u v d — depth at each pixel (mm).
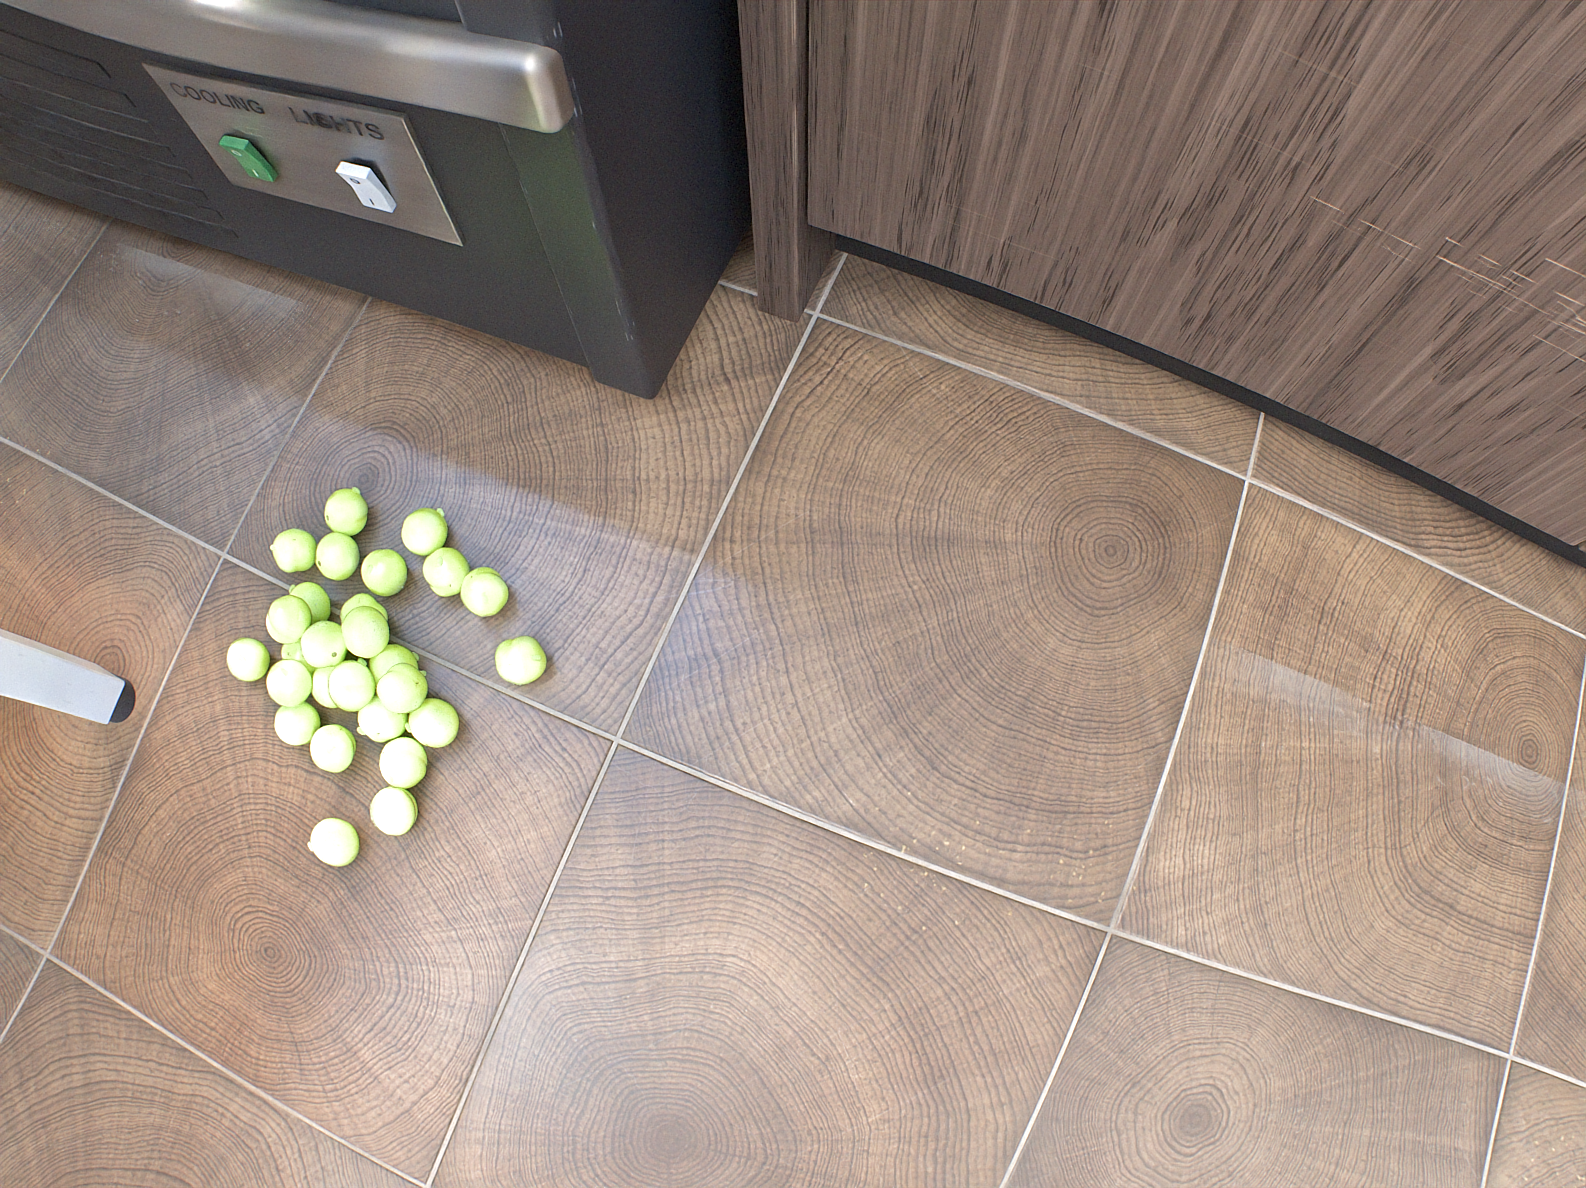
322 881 575
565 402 669
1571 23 275
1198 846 584
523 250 509
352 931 566
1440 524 647
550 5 314
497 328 621
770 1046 551
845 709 610
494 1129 532
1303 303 468
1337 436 652
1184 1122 533
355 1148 526
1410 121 335
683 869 582
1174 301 516
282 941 562
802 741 604
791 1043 552
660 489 650
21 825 578
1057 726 607
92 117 523
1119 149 429
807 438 661
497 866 580
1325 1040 545
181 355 685
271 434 664
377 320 690
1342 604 629
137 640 618
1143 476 655
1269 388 547
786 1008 558
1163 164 425
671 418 665
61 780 588
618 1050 549
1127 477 654
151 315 697
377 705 578
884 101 462
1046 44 387
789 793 595
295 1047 542
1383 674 615
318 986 555
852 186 536
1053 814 591
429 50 337
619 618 625
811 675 616
